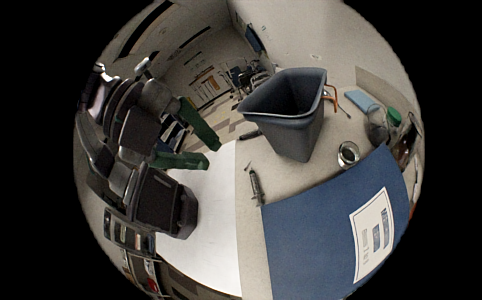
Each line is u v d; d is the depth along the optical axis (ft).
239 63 11.015
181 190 1.085
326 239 0.287
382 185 0.226
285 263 0.295
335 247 0.231
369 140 0.481
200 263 0.582
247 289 0.267
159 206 0.710
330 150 0.657
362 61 0.441
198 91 13.264
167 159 0.378
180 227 0.787
